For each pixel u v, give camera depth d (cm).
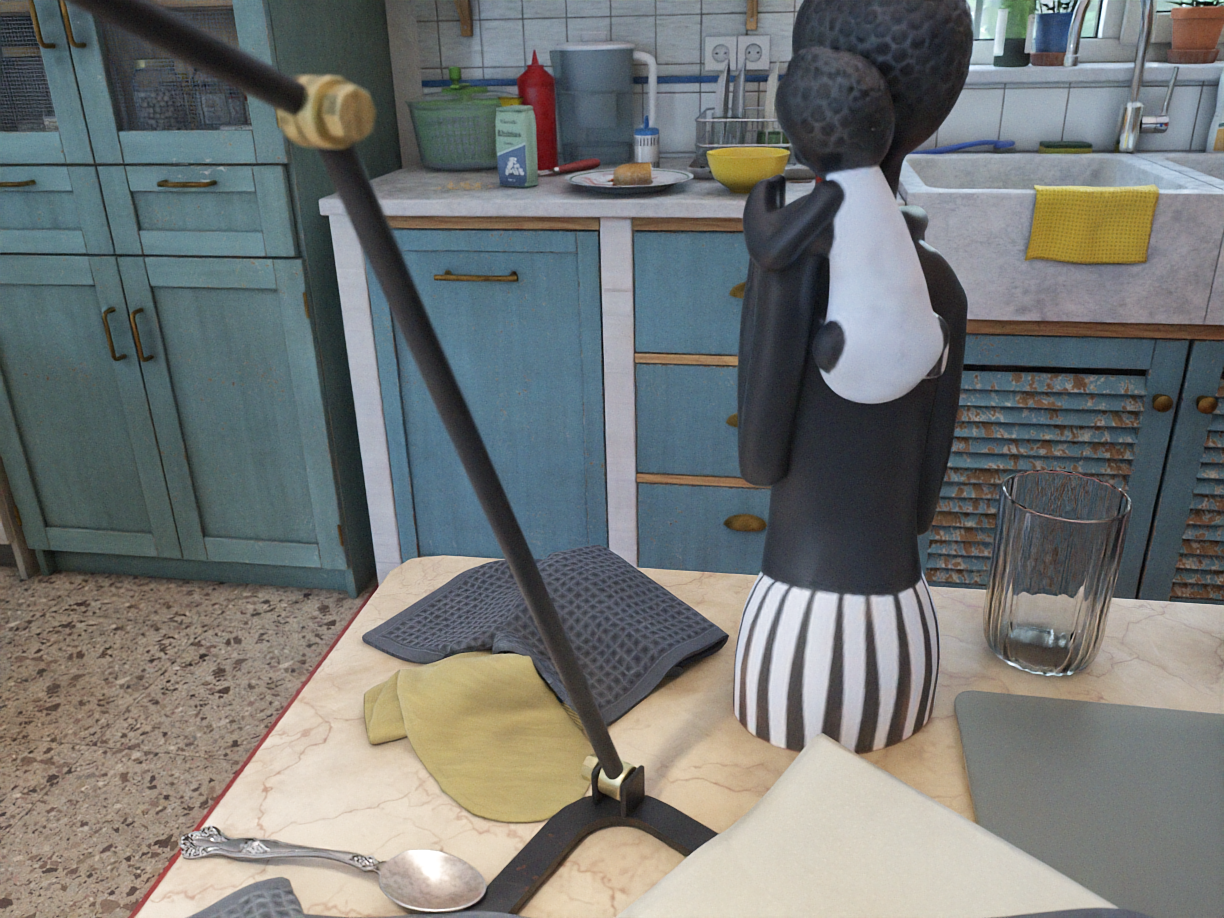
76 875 152.3
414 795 47.9
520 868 42.5
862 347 40.7
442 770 49.0
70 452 220.6
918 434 47.2
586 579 59.0
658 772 49.0
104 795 168.3
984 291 169.5
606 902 41.8
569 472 200.7
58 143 191.2
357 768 49.7
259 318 199.8
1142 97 207.7
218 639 211.1
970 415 181.9
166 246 196.0
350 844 45.1
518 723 51.9
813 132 38.1
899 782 43.2
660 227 177.4
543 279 185.6
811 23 40.8
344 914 41.5
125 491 222.3
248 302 198.8
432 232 184.8
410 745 51.2
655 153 204.0
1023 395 179.4
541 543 208.4
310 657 204.2
